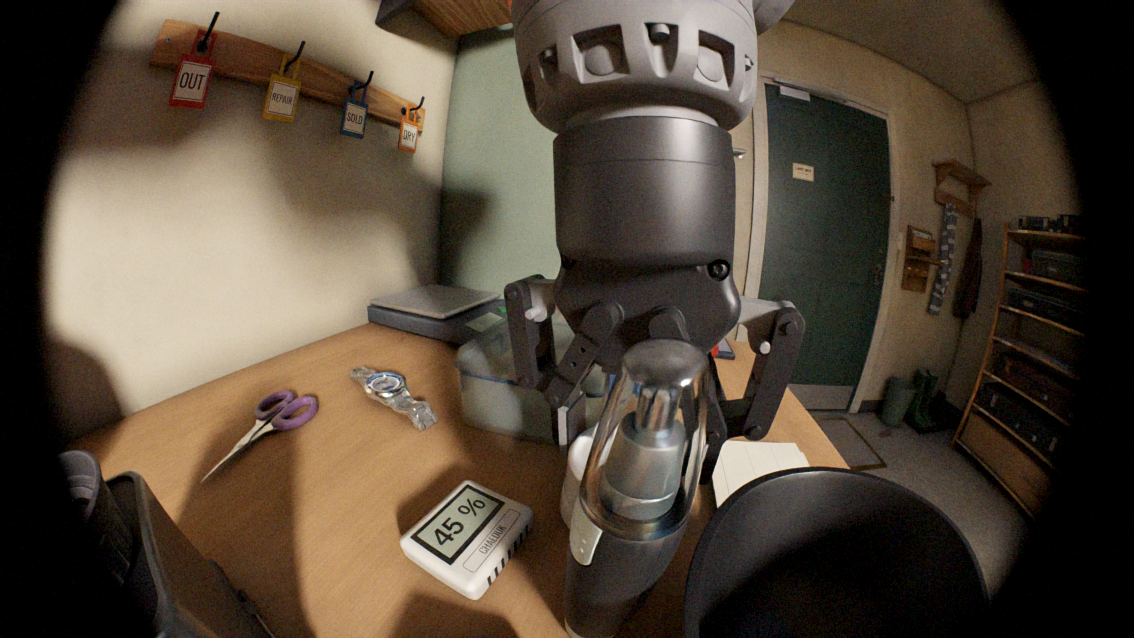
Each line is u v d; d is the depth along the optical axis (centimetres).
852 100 110.2
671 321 10.7
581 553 5.6
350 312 41.0
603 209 9.2
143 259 10.0
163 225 12.0
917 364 120.9
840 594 5.0
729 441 20.3
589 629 6.2
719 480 16.3
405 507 13.6
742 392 29.2
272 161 24.3
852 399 142.9
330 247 36.1
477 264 60.7
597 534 5.2
